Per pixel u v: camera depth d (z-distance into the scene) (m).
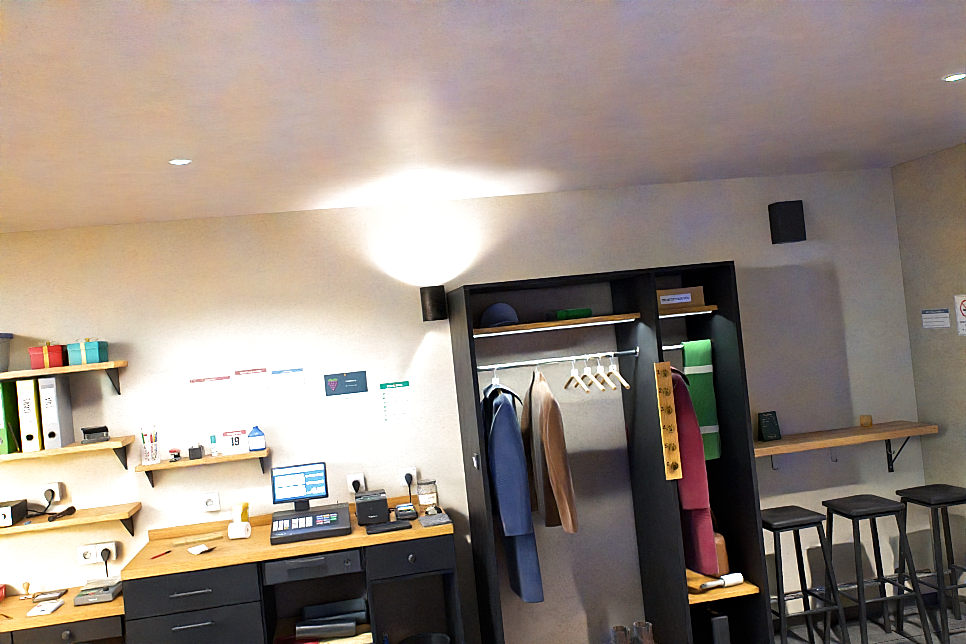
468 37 2.045
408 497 4.381
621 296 4.450
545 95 2.635
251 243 4.306
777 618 4.721
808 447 4.461
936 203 4.592
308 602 4.275
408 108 2.624
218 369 4.258
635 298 4.249
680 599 4.045
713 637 4.147
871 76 2.807
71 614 3.659
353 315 4.380
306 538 3.817
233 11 1.748
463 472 4.450
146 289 4.212
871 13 2.169
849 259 4.869
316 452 4.326
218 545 3.904
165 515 4.192
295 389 4.318
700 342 4.341
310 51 2.030
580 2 1.893
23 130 2.439
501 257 4.523
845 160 4.527
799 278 4.812
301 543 3.776
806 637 4.601
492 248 4.516
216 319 4.264
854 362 4.853
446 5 1.832
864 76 2.798
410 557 3.783
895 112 3.421
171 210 3.972
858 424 4.844
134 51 1.914
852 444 4.833
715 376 4.375
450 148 3.252
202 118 2.503
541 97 2.653
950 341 4.589
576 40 2.147
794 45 2.377
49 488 4.062
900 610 4.545
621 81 2.564
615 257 4.631
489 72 2.340
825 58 2.539
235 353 4.274
